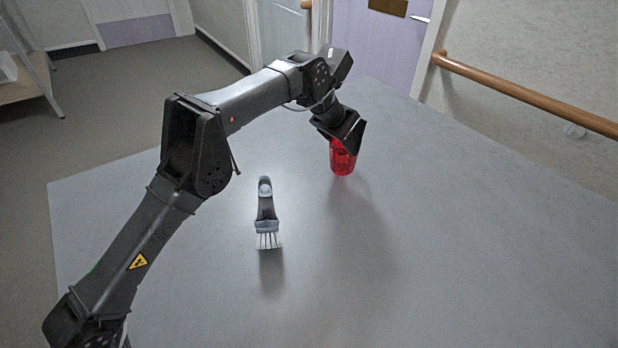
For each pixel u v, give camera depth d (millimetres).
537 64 1019
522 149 1167
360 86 1157
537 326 512
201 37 4006
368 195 732
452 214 692
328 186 753
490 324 513
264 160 824
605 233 658
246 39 2876
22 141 2301
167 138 405
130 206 696
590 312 531
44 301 1403
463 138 914
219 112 400
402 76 1692
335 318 517
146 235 385
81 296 374
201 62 3440
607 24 845
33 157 2164
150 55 3569
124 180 759
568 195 742
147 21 3752
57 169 2074
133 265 384
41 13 3169
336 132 655
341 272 580
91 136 2361
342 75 584
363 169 802
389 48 1673
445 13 1200
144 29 3781
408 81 1678
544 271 588
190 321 510
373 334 499
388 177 781
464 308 533
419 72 1395
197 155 372
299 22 2178
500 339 496
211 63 3424
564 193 747
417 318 519
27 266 1533
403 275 578
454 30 1206
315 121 697
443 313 526
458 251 619
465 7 1138
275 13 2400
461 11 1155
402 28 1562
